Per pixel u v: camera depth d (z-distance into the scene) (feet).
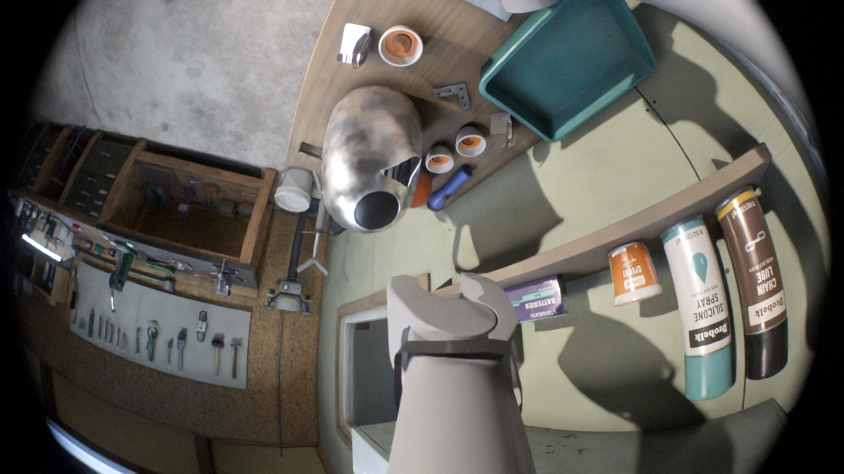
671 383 0.568
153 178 4.175
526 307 1.115
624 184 1.020
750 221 0.258
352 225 1.062
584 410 0.906
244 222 6.984
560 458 0.662
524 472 0.175
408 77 1.170
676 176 0.743
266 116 4.233
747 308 0.246
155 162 3.761
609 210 1.090
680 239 0.519
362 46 0.844
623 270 0.675
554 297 1.003
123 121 2.725
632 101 0.956
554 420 1.028
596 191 1.176
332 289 6.407
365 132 0.994
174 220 5.438
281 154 5.385
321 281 7.891
